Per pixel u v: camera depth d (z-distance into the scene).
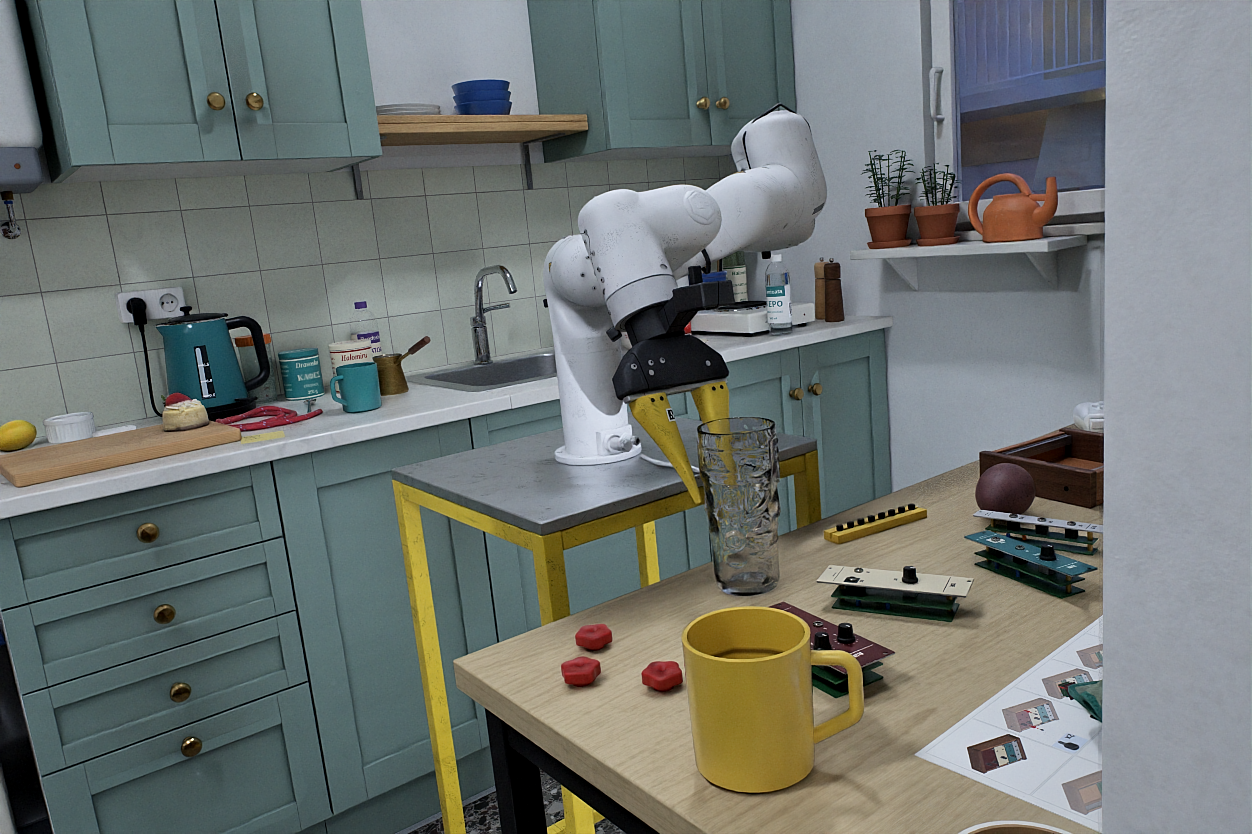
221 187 2.143
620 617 0.866
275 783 1.747
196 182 2.111
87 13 1.691
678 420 1.539
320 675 1.771
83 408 2.021
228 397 1.966
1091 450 1.192
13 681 1.995
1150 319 0.219
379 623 1.841
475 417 1.915
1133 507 0.231
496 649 0.823
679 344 0.940
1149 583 0.231
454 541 1.914
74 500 1.477
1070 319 2.261
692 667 0.580
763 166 1.140
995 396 2.462
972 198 2.277
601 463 1.296
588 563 2.137
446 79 2.450
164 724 1.611
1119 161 0.218
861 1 2.555
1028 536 0.970
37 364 1.962
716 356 0.965
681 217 0.966
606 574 2.171
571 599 2.118
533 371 2.534
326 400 2.106
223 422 1.882
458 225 2.509
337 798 1.816
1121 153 0.217
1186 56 0.203
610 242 0.933
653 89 2.471
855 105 2.636
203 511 1.622
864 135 2.631
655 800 0.588
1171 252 0.213
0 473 1.612
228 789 1.696
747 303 2.662
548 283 1.295
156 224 2.070
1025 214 2.158
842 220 2.750
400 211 2.407
